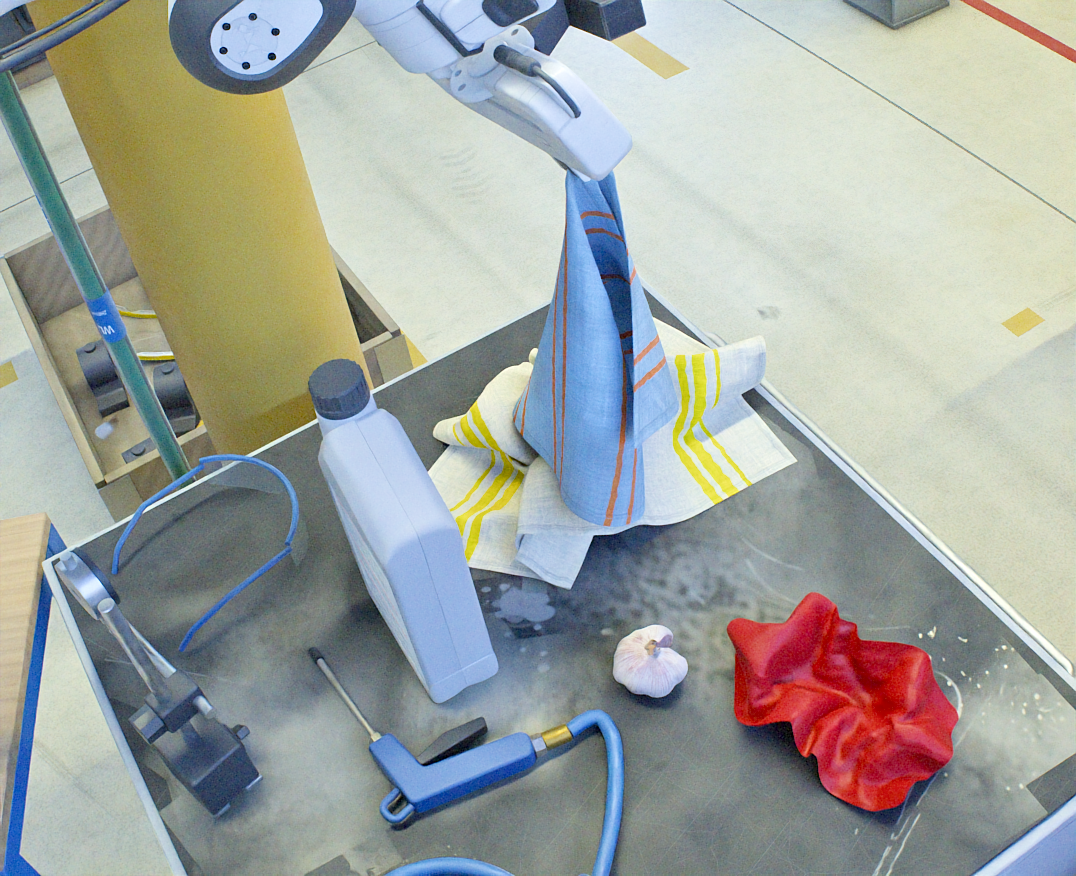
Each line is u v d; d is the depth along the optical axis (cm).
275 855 96.9
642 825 94.8
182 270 146.3
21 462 276.1
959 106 317.5
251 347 155.0
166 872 205.1
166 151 134.6
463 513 116.7
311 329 158.5
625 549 112.7
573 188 91.8
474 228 308.7
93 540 121.7
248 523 120.6
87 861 208.0
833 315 272.4
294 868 96.0
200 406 166.8
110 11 70.0
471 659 102.4
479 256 301.3
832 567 108.3
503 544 114.2
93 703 230.2
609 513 105.7
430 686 102.3
